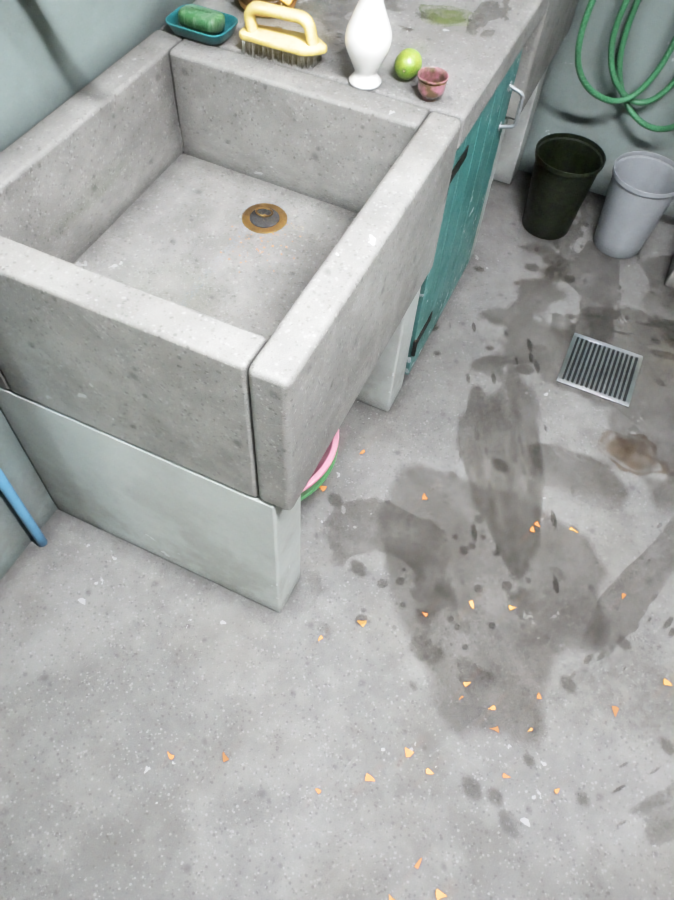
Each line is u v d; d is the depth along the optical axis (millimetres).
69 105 1185
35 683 1438
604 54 2089
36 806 1315
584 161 2182
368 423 1837
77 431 1261
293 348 906
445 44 1352
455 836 1317
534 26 1509
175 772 1357
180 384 982
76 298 940
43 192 1144
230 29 1304
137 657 1476
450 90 1262
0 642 1481
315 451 1135
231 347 903
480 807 1346
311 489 1574
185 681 1453
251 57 1297
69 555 1597
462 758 1393
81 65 1202
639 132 2212
